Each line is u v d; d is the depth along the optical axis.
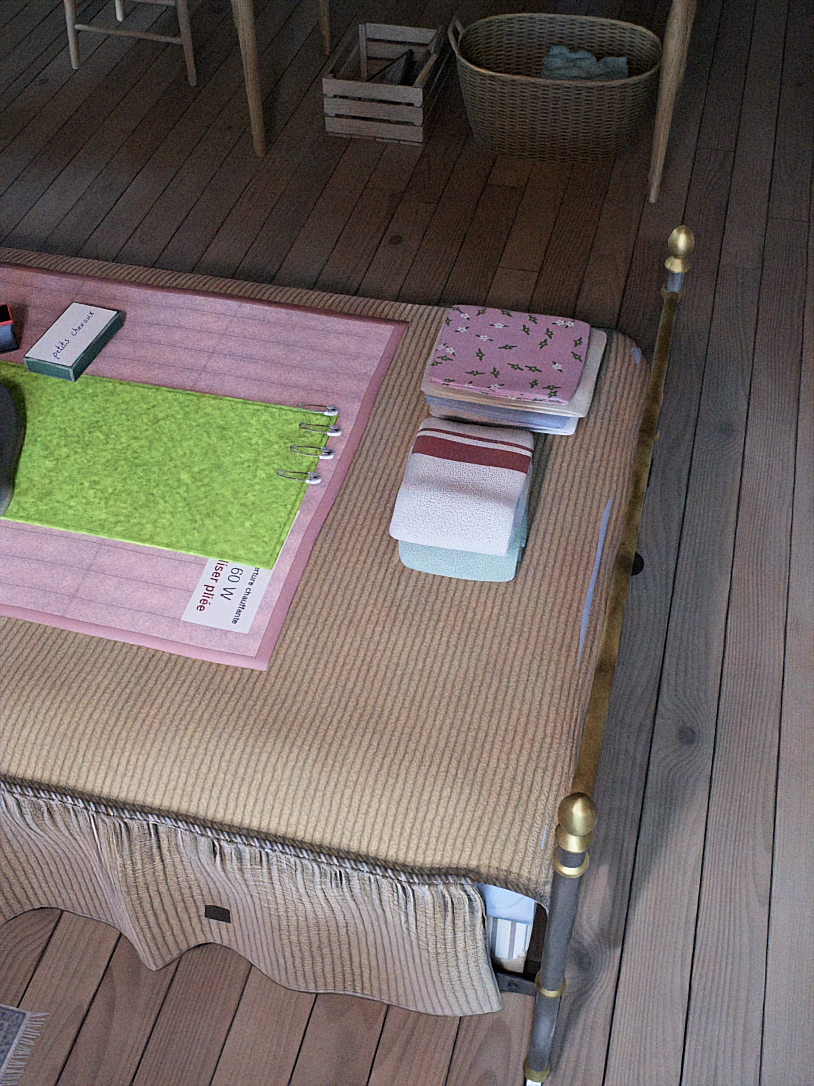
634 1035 1.721
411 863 1.325
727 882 1.877
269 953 1.565
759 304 2.874
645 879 1.883
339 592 1.568
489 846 1.316
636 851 1.921
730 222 3.112
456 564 1.567
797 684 2.128
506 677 1.471
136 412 1.802
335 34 3.885
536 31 3.411
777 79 3.623
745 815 1.955
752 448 2.538
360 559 1.606
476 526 1.511
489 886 1.358
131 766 1.398
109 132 3.489
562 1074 1.687
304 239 3.098
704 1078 1.680
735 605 2.251
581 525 1.641
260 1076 1.693
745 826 1.942
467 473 1.569
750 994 1.758
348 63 3.515
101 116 3.553
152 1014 1.755
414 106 3.327
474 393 1.763
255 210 3.195
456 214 3.162
